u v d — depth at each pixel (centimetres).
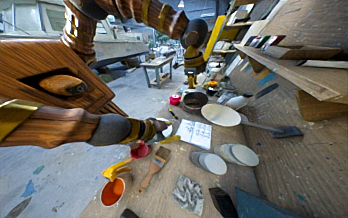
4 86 18.3
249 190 28.7
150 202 27.6
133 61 412.3
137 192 28.6
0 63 17.6
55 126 7.2
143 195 28.9
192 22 17.1
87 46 30.2
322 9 32.8
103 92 42.9
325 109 19.2
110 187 29.2
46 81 24.3
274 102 35.9
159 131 19.3
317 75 16.2
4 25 193.0
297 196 20.6
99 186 85.9
